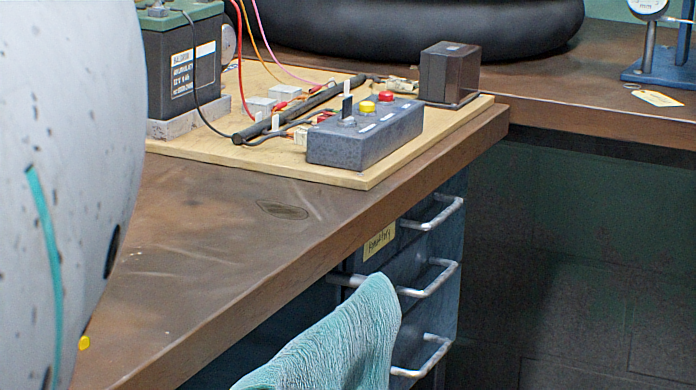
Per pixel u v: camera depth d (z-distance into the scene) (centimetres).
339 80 181.2
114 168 20.0
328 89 170.6
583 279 253.7
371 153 144.5
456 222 176.5
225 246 124.2
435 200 167.0
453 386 270.7
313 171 143.0
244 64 187.2
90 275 18.9
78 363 100.0
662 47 212.5
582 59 206.5
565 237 252.7
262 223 130.5
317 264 127.3
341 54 198.2
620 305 252.2
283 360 114.2
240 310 113.7
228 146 149.9
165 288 114.2
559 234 253.0
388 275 155.9
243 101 160.3
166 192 137.8
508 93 184.0
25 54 17.4
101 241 19.3
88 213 18.4
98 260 19.3
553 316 258.1
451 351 268.7
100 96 19.7
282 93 168.0
